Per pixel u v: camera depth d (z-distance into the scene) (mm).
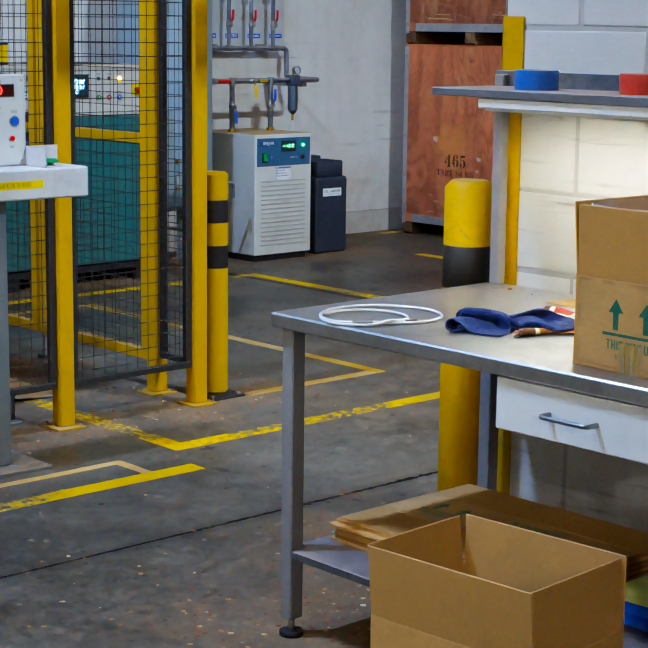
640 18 4018
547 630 2976
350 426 6189
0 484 5348
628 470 4199
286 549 4011
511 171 4372
